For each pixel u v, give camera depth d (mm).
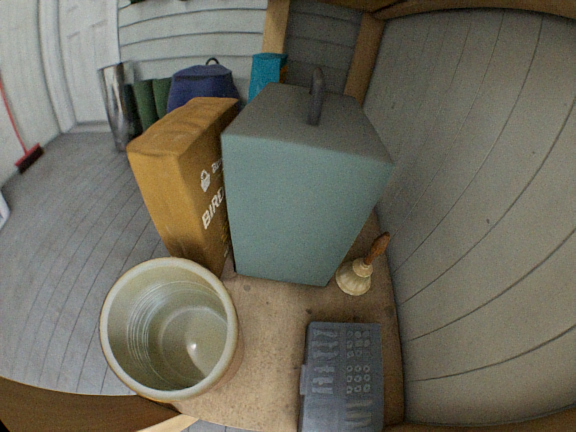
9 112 402
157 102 780
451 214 284
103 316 152
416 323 304
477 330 171
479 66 202
